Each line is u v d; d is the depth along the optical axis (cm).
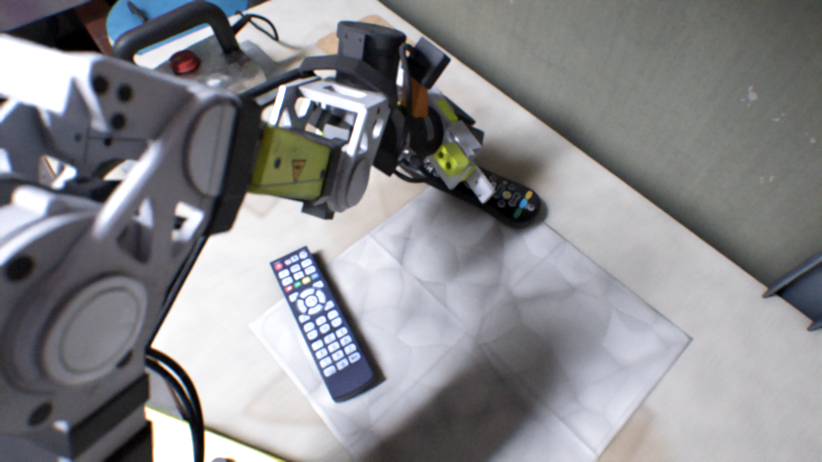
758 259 57.1
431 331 53.3
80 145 21.4
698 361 51.7
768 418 48.6
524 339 52.9
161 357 31.0
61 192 17.7
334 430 47.7
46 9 149.2
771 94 45.9
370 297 55.6
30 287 15.0
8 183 16.9
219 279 56.8
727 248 59.7
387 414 48.5
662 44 51.6
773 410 49.0
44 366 15.3
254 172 25.0
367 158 39.3
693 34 48.5
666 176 60.9
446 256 58.6
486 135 69.8
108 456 20.9
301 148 28.2
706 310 55.0
